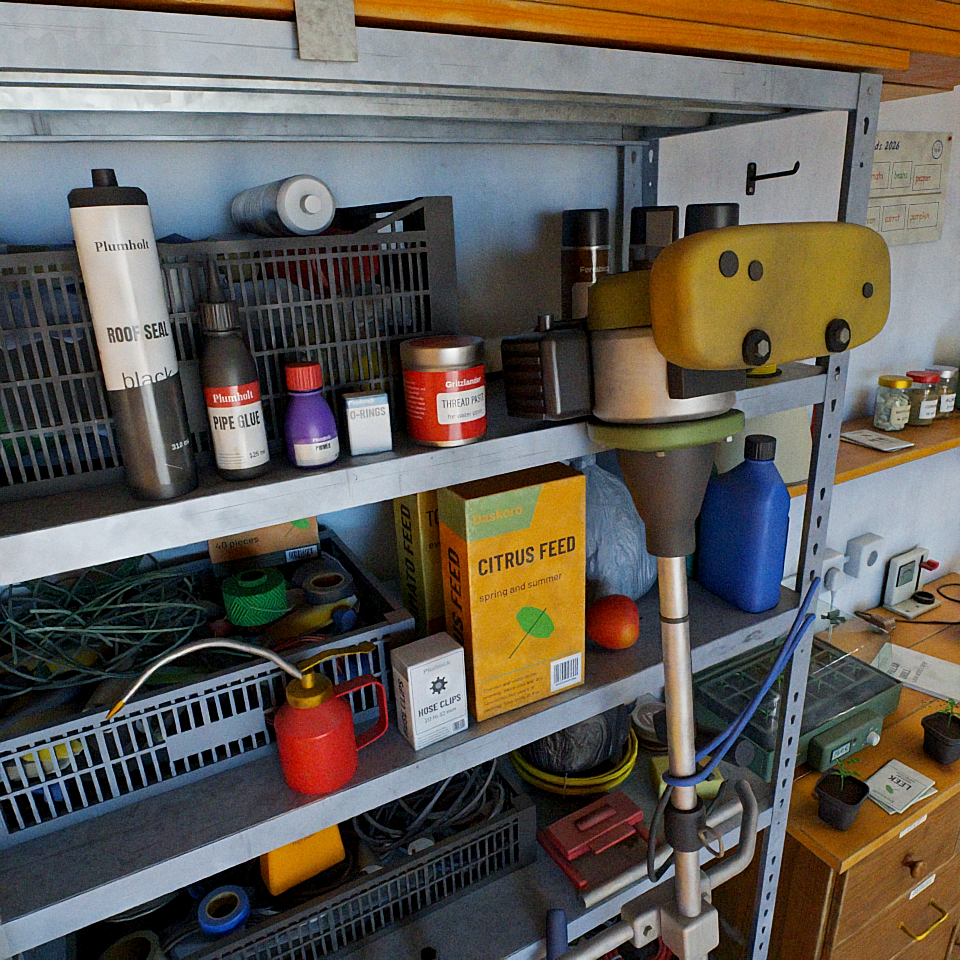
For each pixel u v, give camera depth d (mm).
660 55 613
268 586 749
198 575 910
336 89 601
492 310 1050
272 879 840
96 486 562
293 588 856
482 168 982
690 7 609
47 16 409
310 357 618
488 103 795
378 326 640
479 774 1031
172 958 825
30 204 749
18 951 559
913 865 1208
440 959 861
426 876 899
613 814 997
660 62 615
